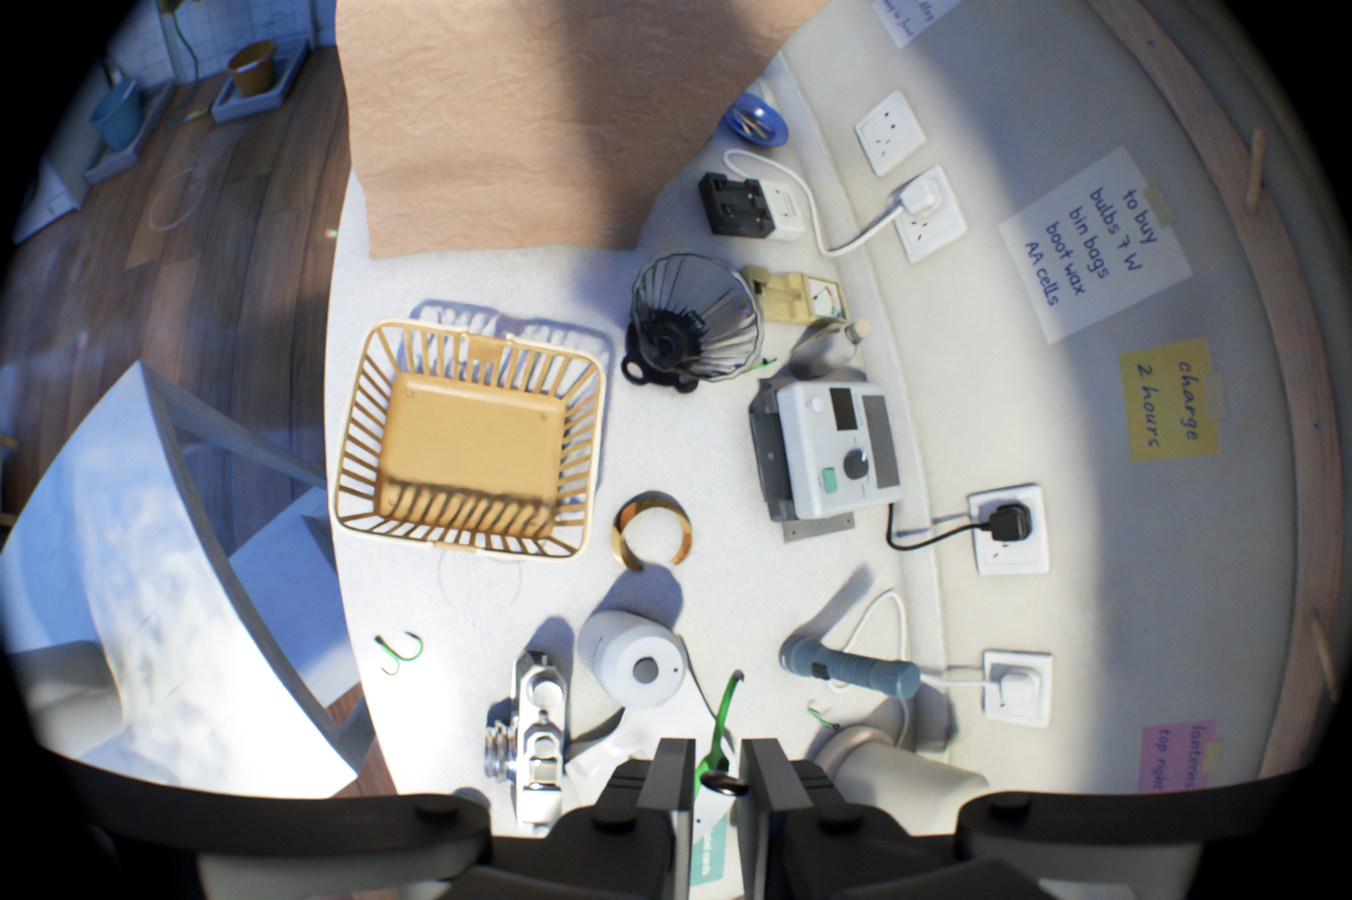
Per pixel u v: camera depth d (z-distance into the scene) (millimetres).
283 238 971
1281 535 135
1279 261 107
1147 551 262
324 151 1042
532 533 358
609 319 422
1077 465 328
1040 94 270
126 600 181
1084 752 291
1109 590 295
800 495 413
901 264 484
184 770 172
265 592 675
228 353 873
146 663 180
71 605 137
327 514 844
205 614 224
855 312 548
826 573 474
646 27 188
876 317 519
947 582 473
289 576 707
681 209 479
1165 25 112
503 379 373
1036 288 341
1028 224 332
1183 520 229
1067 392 330
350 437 253
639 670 287
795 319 495
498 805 304
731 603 423
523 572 354
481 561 342
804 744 429
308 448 960
